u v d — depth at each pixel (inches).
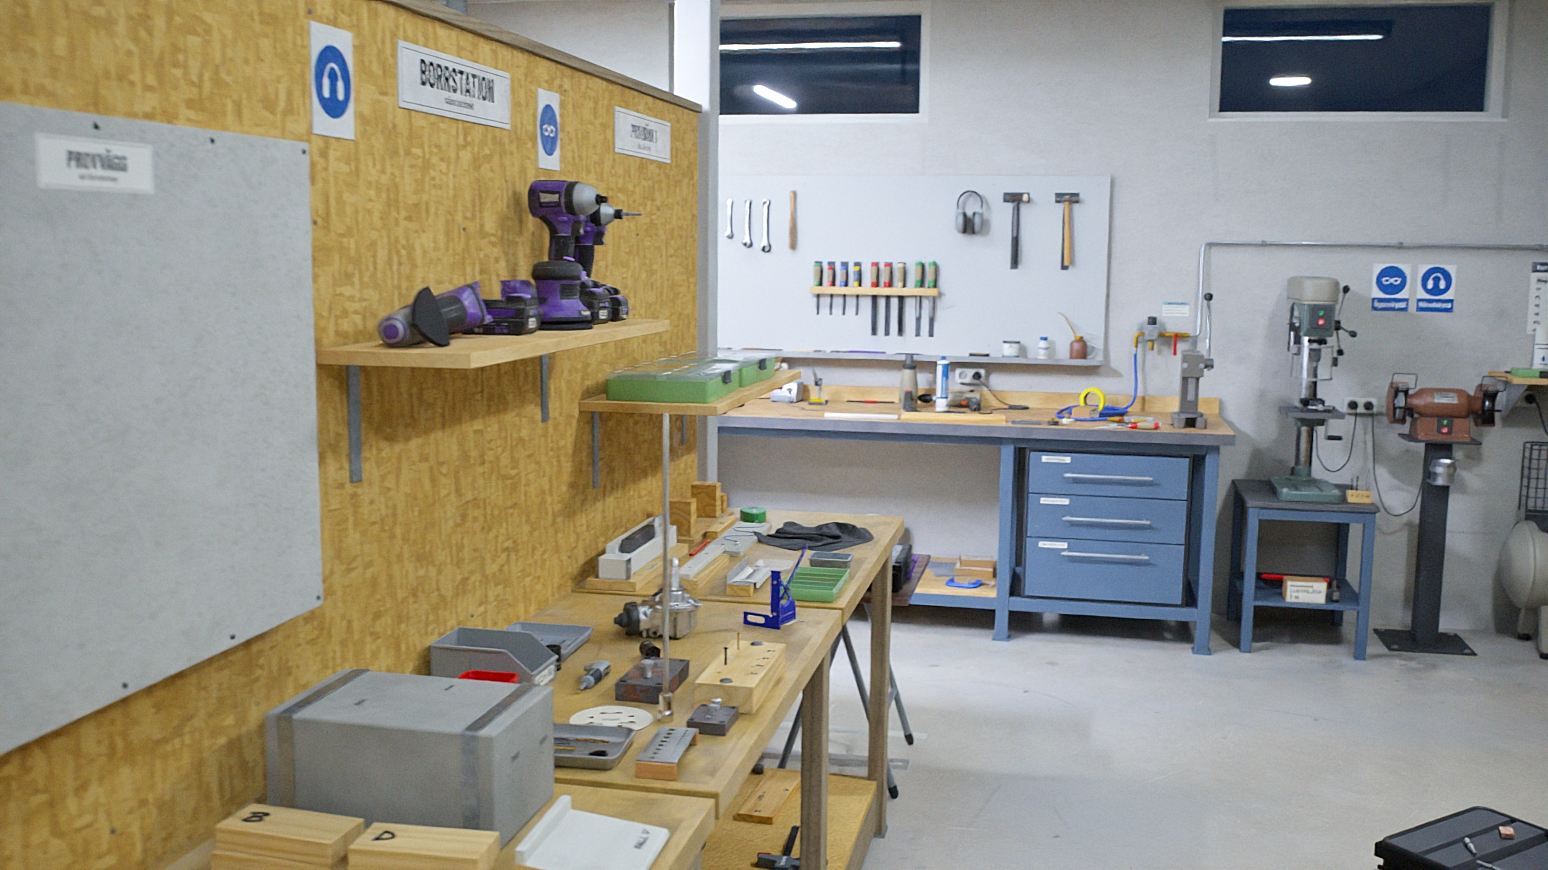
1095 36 233.66
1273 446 235.95
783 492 255.29
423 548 87.74
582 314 93.09
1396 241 227.68
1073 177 236.20
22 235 50.12
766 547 130.73
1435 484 215.62
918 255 243.43
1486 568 231.08
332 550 76.85
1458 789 162.67
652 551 120.64
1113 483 216.84
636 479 130.11
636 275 127.75
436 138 87.25
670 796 71.20
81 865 57.66
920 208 242.32
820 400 242.33
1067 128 236.53
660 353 136.04
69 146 52.27
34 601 51.42
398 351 73.40
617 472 124.62
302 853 60.35
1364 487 233.63
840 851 130.33
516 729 65.65
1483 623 232.28
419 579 87.35
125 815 60.35
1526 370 214.34
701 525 138.32
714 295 150.68
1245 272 233.36
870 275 244.20
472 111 91.91
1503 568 220.74
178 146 58.71
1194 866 141.90
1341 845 147.08
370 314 80.00
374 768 64.52
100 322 54.42
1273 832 150.37
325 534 76.06
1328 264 230.39
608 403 113.72
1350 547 235.34
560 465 110.70
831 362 250.33
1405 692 198.97
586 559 117.49
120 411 55.79
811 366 251.20
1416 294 228.05
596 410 114.02
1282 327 233.21
